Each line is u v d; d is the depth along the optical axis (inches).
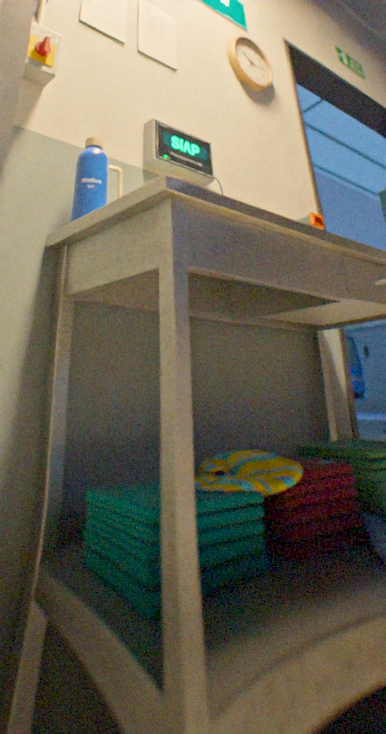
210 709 24.44
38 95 56.65
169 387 30.02
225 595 30.70
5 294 44.13
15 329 43.30
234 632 28.06
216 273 37.20
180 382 30.10
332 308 54.66
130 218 40.74
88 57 65.01
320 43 123.56
